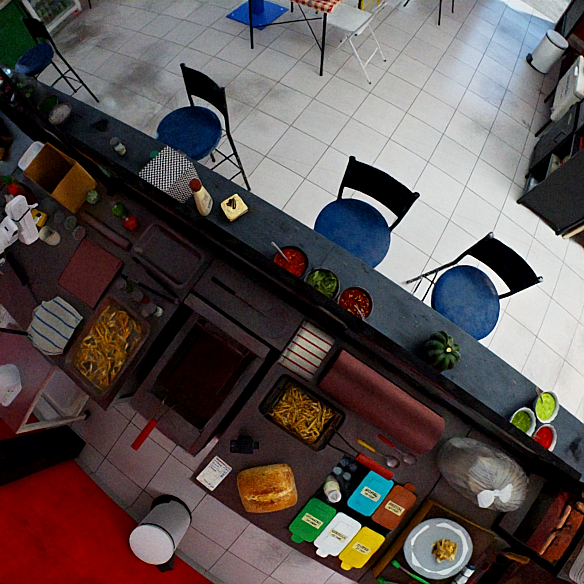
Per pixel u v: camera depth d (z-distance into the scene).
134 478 2.067
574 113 1.688
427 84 2.540
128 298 1.326
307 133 2.501
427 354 1.045
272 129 2.531
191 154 1.701
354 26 2.191
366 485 1.095
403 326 1.157
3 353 1.527
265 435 1.178
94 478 2.030
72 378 1.275
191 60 2.775
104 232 1.352
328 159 2.438
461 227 2.251
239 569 1.878
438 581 0.925
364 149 2.436
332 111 2.530
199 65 2.751
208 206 1.262
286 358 1.212
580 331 1.997
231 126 2.566
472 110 2.458
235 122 2.571
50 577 1.078
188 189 1.275
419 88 2.537
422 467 1.101
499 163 2.335
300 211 2.367
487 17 2.728
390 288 1.189
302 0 1.939
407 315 1.163
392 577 0.952
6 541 1.078
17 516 1.261
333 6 1.894
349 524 1.067
